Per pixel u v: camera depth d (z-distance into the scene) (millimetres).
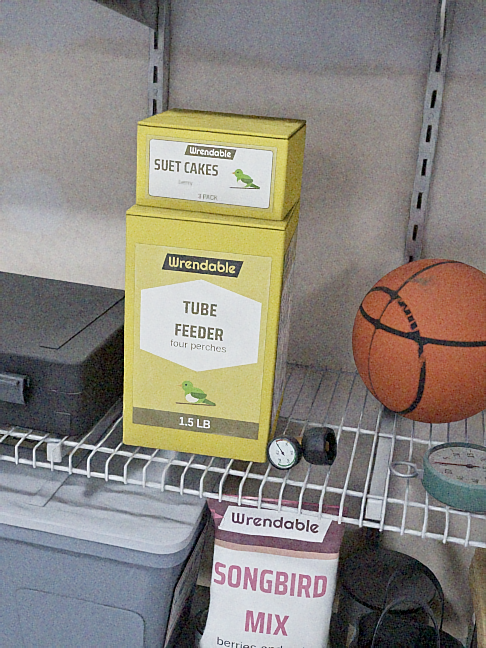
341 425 1227
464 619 1575
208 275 1033
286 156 993
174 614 1344
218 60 1331
